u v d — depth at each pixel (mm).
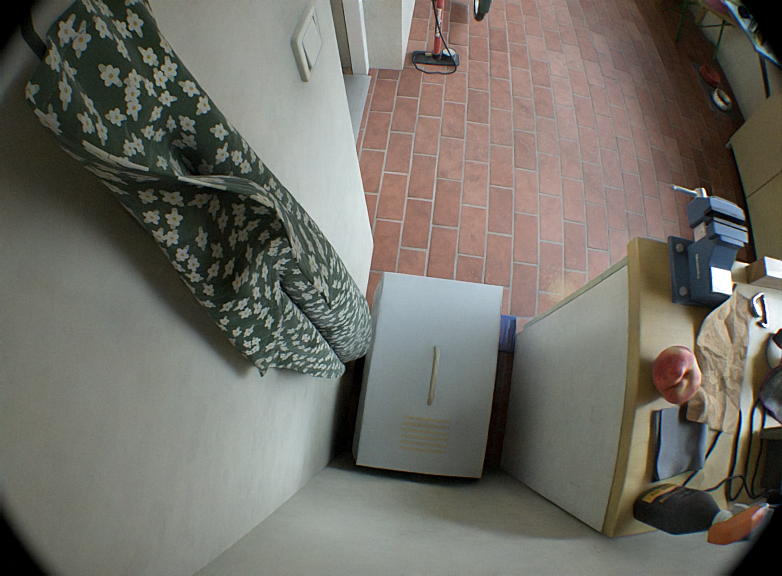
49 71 73
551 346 1032
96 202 178
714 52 1816
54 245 149
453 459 983
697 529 341
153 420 253
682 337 575
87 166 109
